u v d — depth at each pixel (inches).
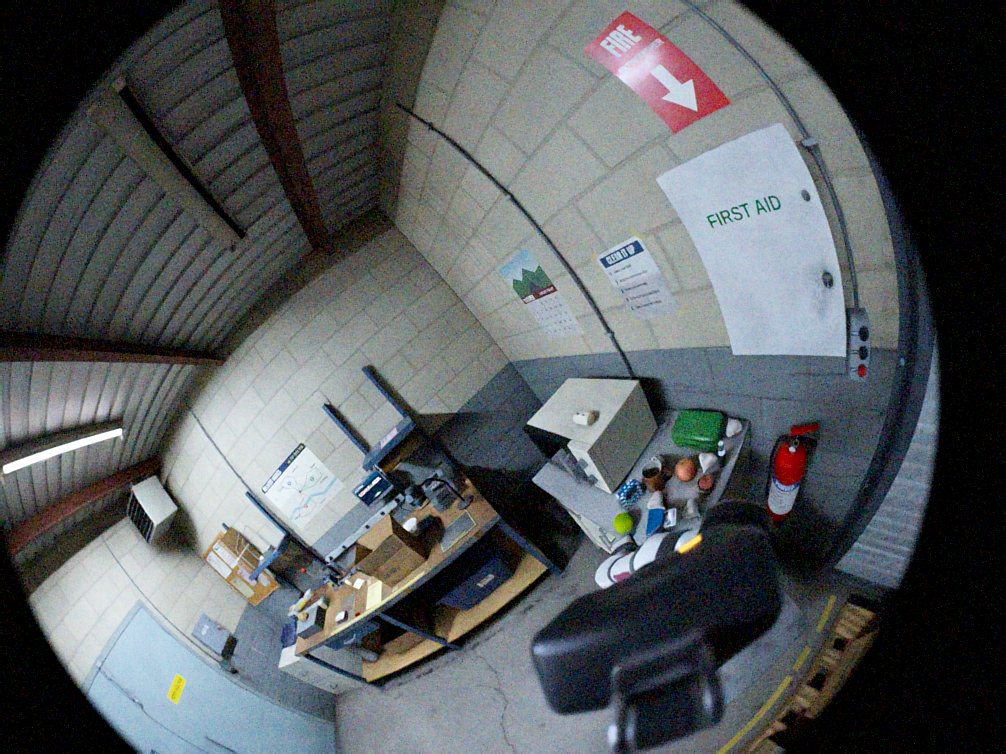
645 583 2.65
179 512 53.16
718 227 10.53
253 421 63.44
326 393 69.41
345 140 33.36
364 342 71.46
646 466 30.01
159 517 36.38
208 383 57.75
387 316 72.53
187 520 54.37
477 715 31.20
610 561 13.17
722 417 24.47
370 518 73.80
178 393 50.17
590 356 48.51
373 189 58.00
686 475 24.46
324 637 44.05
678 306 24.50
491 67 13.70
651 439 36.20
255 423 63.64
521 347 70.21
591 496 37.42
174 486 52.88
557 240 33.83
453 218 48.23
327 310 67.82
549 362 63.86
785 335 9.39
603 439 32.52
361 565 48.22
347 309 69.33
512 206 34.67
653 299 27.27
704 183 8.85
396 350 73.93
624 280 29.33
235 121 11.84
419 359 75.83
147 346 27.18
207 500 58.05
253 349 62.13
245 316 60.33
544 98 15.05
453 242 55.96
